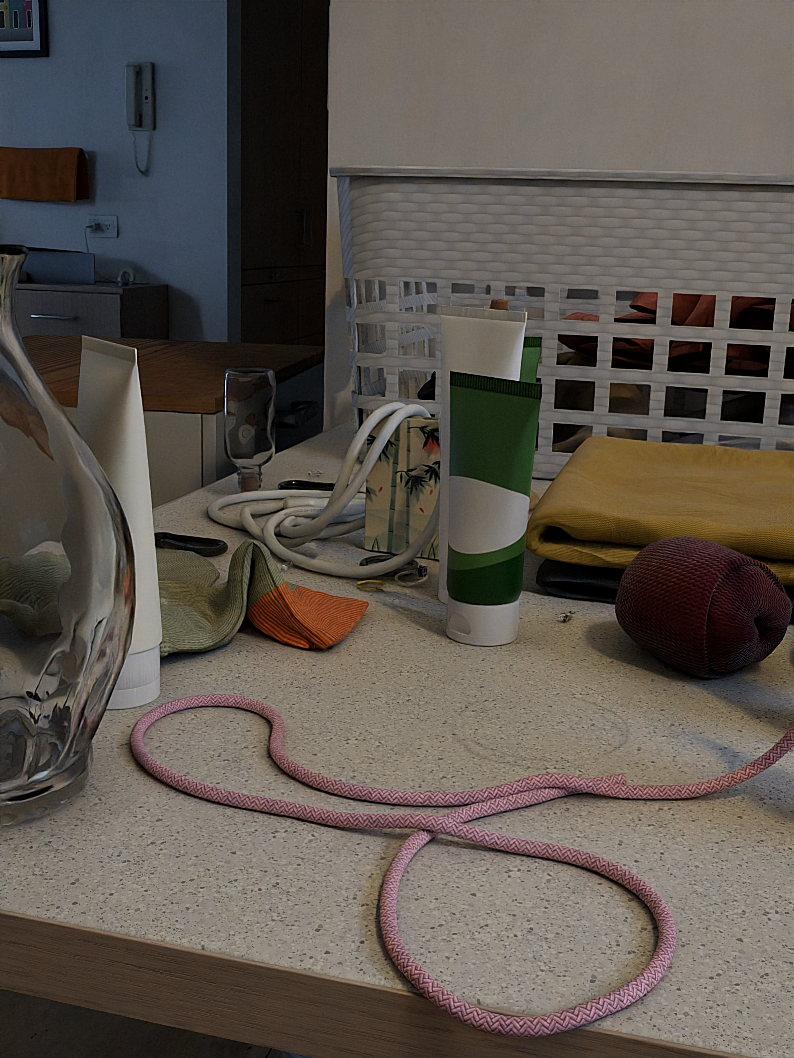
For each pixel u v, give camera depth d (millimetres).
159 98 4004
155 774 459
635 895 390
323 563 737
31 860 400
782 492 810
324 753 489
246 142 4136
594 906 383
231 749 490
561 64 1306
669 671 594
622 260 967
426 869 403
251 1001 353
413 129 1365
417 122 1362
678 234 949
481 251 995
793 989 343
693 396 1350
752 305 1051
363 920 372
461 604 620
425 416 789
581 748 502
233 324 4175
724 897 391
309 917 372
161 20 3940
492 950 358
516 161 1342
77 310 3879
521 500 602
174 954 357
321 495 939
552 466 1037
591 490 765
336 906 379
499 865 407
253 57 4123
